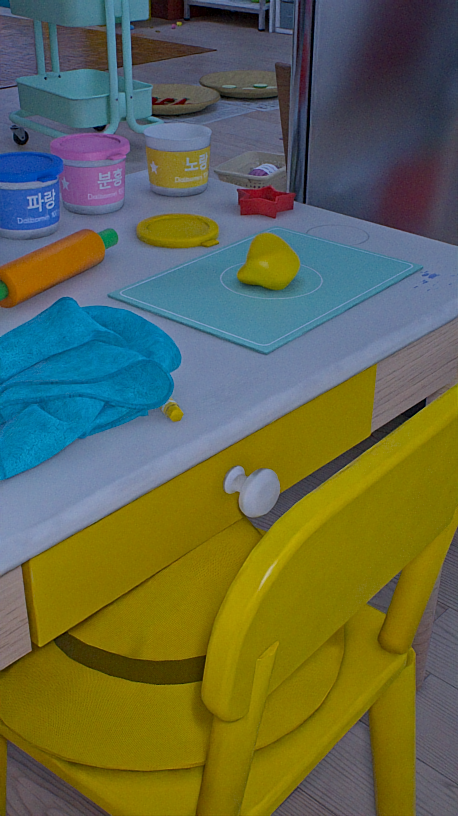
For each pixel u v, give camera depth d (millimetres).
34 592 537
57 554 540
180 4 5602
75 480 535
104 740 632
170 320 723
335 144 1286
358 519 495
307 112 1299
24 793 946
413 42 1155
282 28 5164
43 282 750
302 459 702
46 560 535
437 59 1141
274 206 927
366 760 985
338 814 928
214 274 796
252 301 748
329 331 708
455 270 817
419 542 605
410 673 736
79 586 564
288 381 639
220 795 545
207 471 619
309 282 783
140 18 2786
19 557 489
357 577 538
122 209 953
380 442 513
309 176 1336
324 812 930
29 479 535
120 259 833
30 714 655
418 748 999
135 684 656
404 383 789
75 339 607
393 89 1196
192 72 4209
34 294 749
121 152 915
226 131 3288
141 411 589
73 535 545
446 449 560
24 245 862
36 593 538
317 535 459
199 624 641
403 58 1171
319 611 513
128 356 592
